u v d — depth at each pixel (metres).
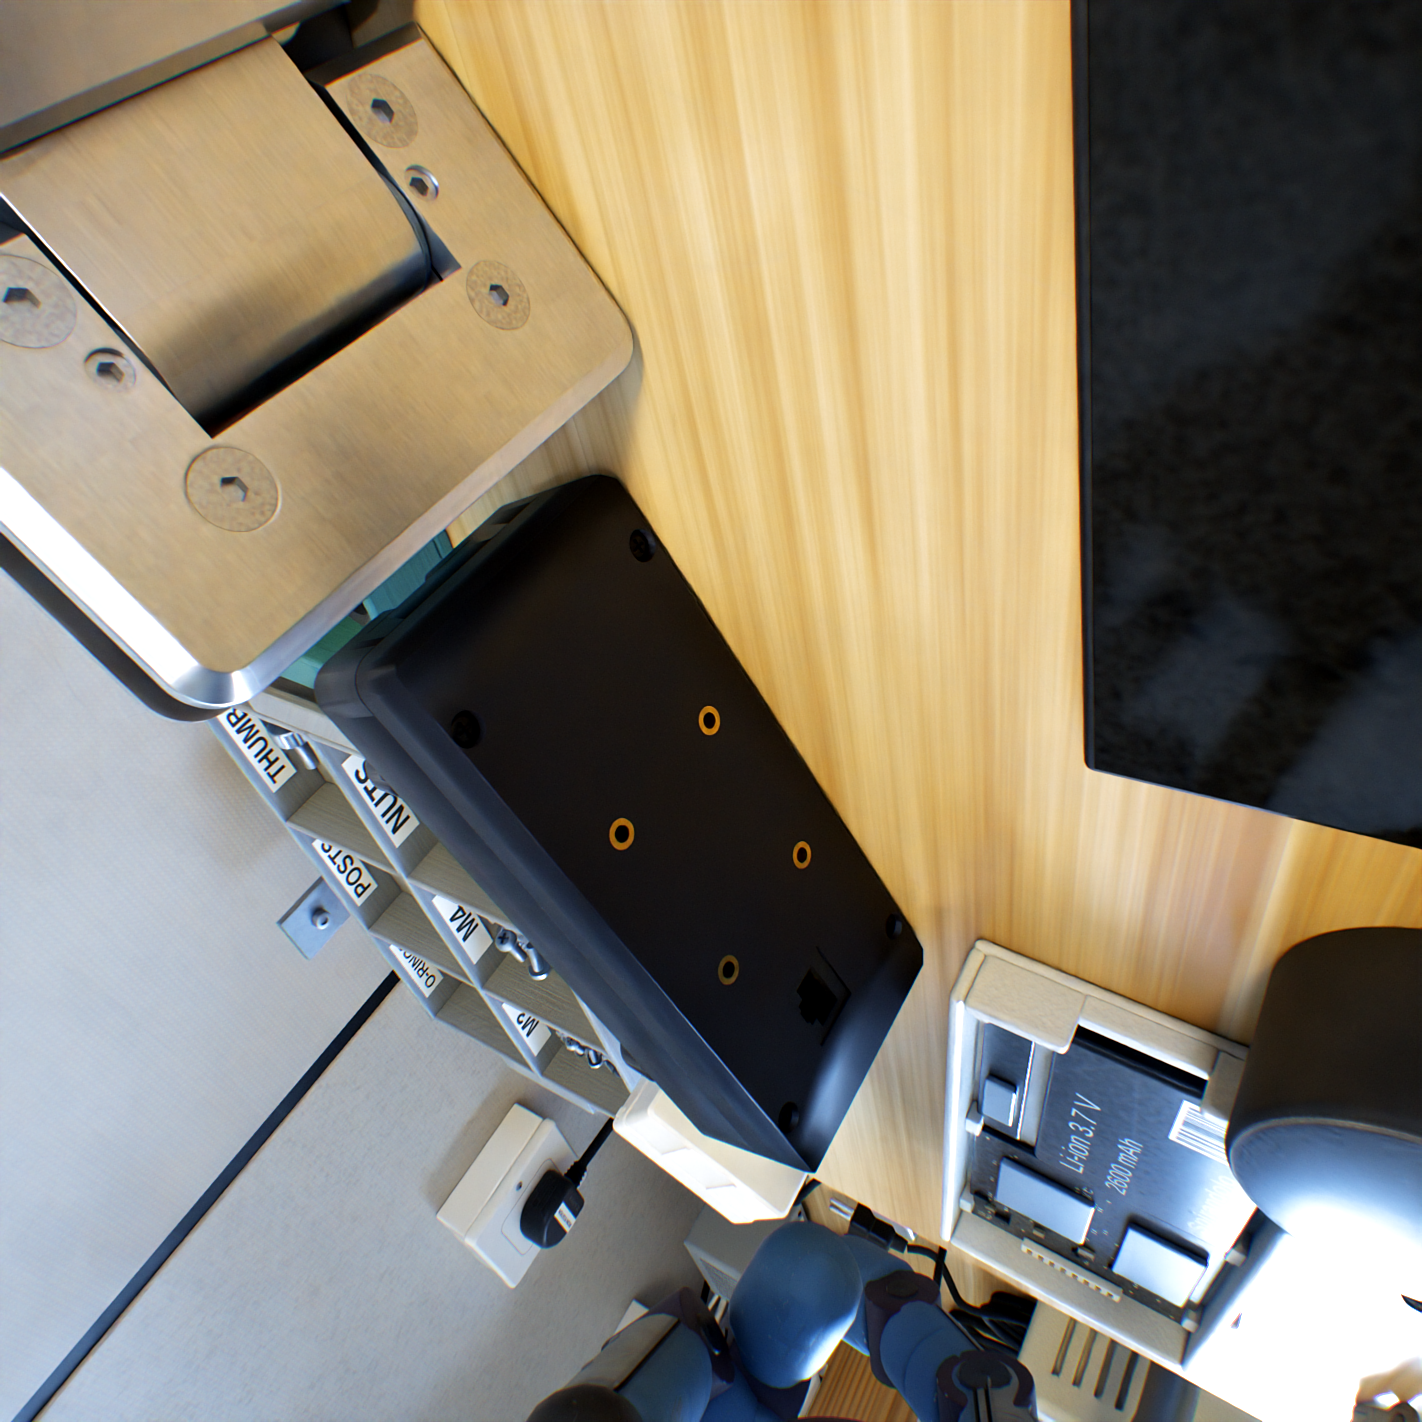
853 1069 0.230
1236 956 0.194
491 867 0.193
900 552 0.171
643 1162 0.874
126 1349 0.472
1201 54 0.099
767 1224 0.831
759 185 0.140
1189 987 0.208
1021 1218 0.317
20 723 0.364
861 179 0.132
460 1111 0.639
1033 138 0.118
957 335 0.139
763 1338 0.189
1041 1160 0.276
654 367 0.172
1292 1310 0.280
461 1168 0.655
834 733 0.213
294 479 0.127
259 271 0.129
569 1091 0.436
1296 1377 0.307
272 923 0.480
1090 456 0.135
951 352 0.141
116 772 0.398
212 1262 0.502
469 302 0.146
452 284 0.145
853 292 0.143
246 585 0.122
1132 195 0.111
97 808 0.396
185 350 0.123
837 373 0.153
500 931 0.388
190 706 0.131
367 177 0.140
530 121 0.152
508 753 0.174
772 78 0.129
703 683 0.205
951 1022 0.234
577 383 0.156
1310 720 0.143
